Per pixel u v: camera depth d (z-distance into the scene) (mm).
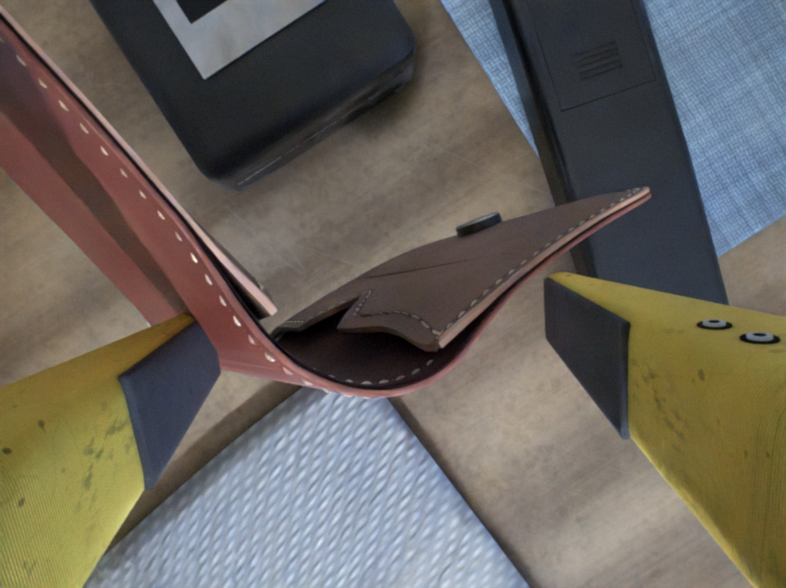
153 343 87
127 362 78
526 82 212
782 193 230
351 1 190
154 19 190
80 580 61
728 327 63
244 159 195
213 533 233
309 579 235
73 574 59
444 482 233
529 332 235
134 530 233
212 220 232
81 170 82
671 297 80
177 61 190
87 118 70
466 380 235
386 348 117
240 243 233
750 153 230
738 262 234
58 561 57
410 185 232
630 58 205
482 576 234
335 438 232
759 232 233
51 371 75
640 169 207
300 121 194
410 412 236
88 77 230
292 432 232
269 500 233
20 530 52
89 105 70
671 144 206
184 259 80
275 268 233
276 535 233
